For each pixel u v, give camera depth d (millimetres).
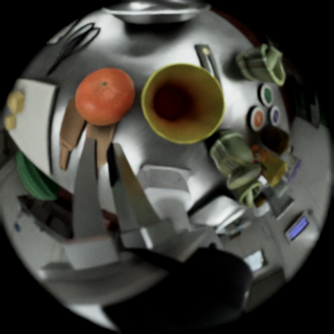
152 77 64
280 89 560
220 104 82
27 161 258
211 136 226
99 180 277
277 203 386
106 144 206
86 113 100
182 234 57
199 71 65
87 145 53
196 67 59
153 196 215
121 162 63
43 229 850
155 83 86
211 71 136
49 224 859
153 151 239
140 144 227
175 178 238
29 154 163
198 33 75
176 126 145
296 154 727
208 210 411
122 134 210
